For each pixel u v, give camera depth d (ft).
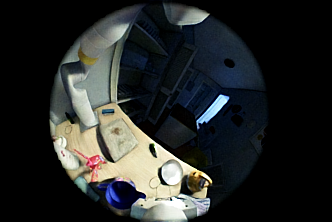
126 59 1.830
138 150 0.919
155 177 0.652
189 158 3.051
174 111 3.526
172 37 1.605
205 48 2.374
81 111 0.481
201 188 0.418
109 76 0.990
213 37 1.102
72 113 0.529
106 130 0.769
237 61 1.196
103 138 0.662
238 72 1.760
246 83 1.653
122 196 0.240
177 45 1.811
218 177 1.339
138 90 2.981
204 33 1.205
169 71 3.031
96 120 0.833
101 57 0.573
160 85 3.434
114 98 1.468
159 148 1.118
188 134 3.068
